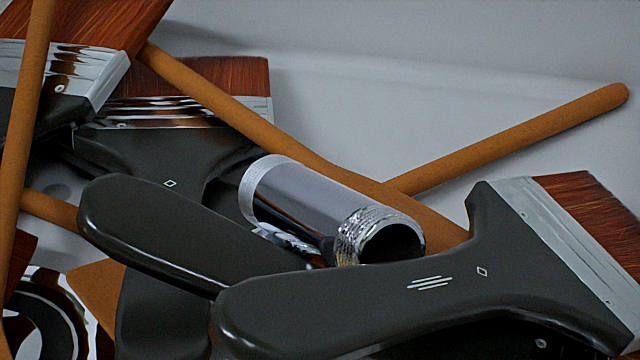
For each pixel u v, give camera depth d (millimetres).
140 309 450
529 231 482
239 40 634
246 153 547
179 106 568
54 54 574
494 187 495
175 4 630
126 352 431
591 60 603
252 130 540
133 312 448
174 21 635
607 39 595
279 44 631
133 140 545
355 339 390
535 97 610
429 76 620
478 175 574
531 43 604
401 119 601
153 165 528
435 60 619
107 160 540
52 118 547
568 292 462
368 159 583
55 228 556
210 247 452
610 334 458
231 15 627
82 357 504
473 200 489
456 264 444
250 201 494
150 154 536
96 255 544
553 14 593
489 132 594
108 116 560
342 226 447
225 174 540
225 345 372
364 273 417
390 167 579
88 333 513
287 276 398
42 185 575
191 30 636
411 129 596
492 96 612
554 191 515
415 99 611
